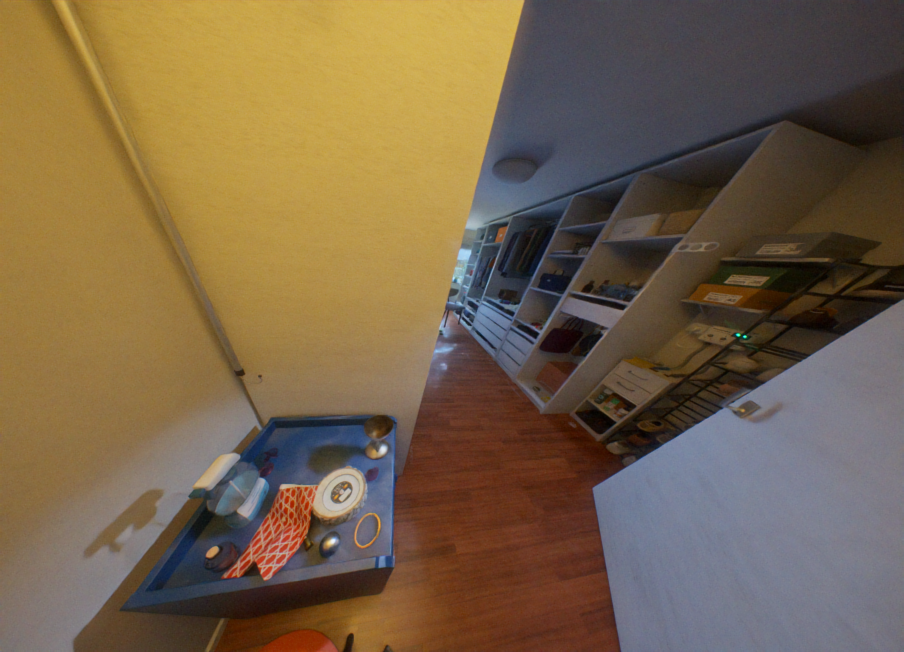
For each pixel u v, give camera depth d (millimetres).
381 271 460
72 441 287
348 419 719
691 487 712
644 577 707
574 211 1682
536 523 982
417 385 703
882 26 495
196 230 374
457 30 281
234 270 420
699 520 646
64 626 297
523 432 1521
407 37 279
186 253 367
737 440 659
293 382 622
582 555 889
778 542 487
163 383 396
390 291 491
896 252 782
